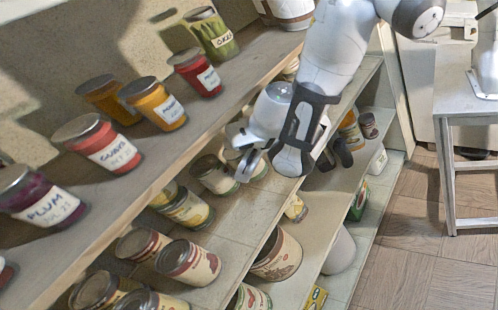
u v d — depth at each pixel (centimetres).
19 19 36.7
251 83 57.1
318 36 42.8
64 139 32.2
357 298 118.4
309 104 47.4
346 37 43.3
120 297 45.5
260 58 64.7
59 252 30.2
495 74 77.1
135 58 54.0
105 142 35.9
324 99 47.6
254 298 71.3
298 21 72.5
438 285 122.8
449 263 130.0
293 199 92.6
